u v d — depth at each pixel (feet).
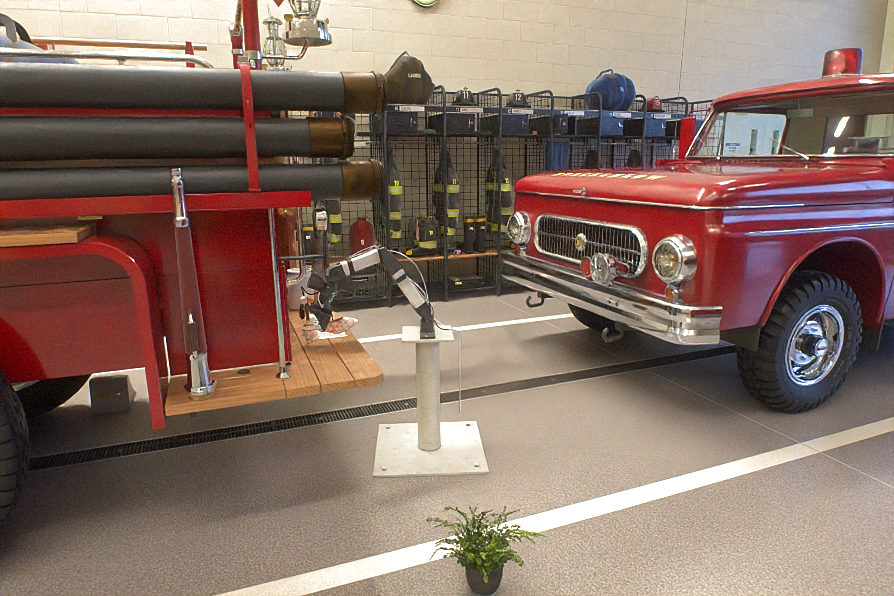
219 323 7.239
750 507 7.567
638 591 6.110
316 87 6.509
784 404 10.071
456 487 8.155
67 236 5.529
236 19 8.991
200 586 6.233
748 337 9.502
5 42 6.293
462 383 12.012
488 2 19.306
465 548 6.013
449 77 19.371
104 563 6.588
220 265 7.085
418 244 19.163
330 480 8.361
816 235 9.269
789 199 9.019
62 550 6.807
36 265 6.355
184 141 6.135
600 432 9.766
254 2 6.646
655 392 11.427
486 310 17.908
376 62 18.383
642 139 20.612
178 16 16.098
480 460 8.812
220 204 6.347
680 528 7.162
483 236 19.471
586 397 11.228
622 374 12.418
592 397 11.225
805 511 7.449
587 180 11.380
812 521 7.236
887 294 10.414
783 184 8.961
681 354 13.669
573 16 20.557
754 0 23.381
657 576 6.329
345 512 7.584
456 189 18.493
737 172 9.440
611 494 7.932
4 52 5.820
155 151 6.096
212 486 8.210
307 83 6.471
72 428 10.039
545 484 8.205
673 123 21.852
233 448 9.321
